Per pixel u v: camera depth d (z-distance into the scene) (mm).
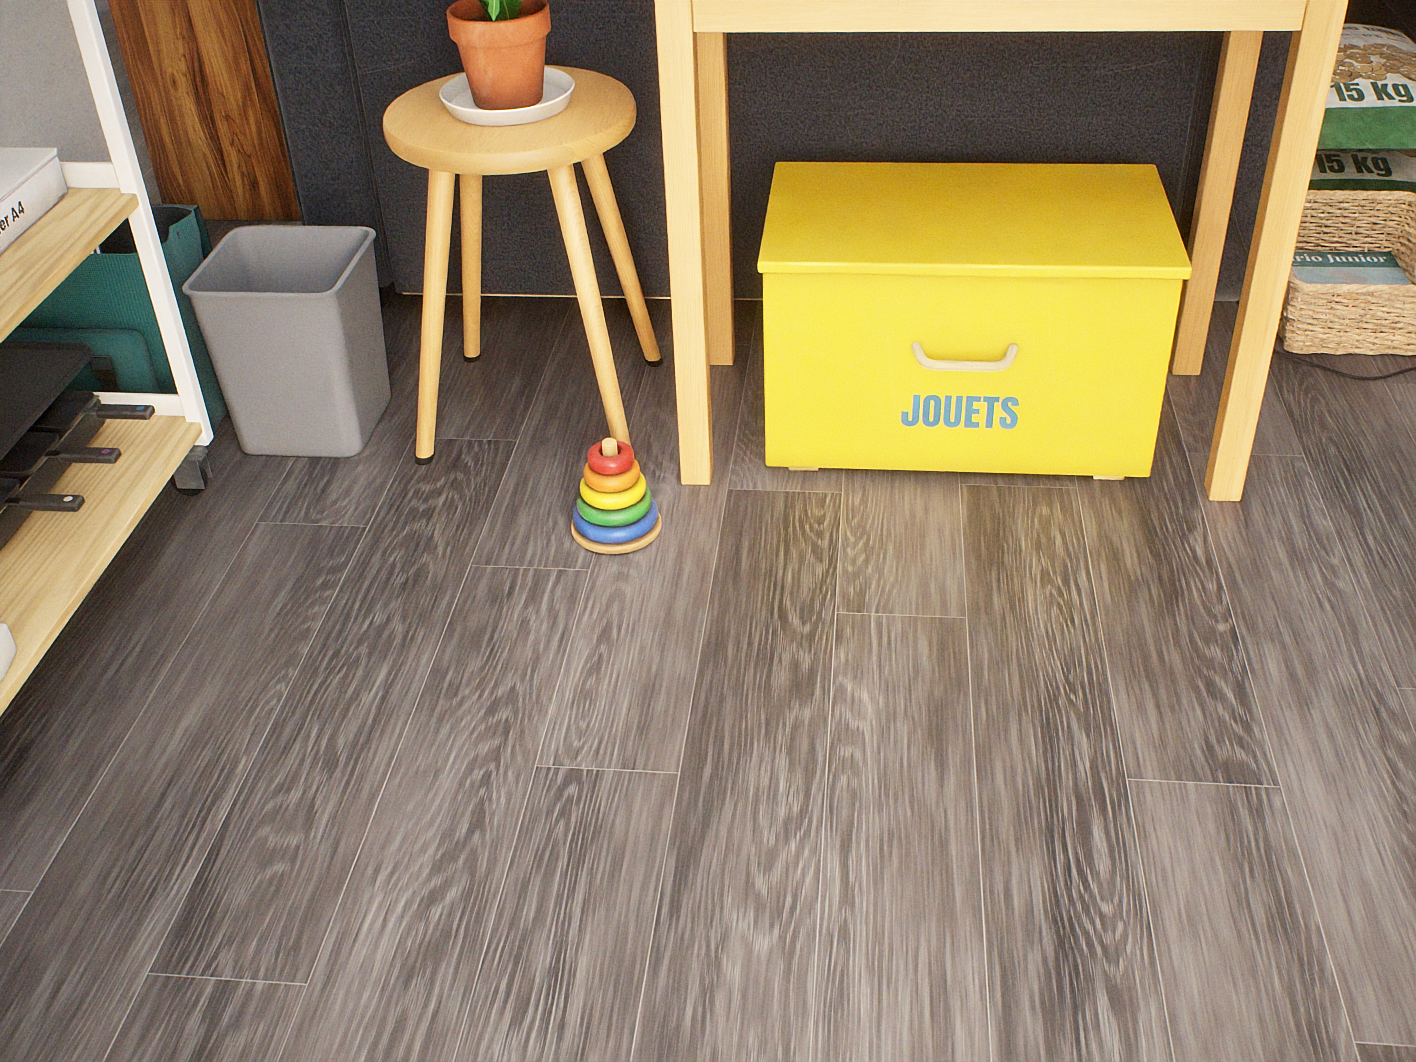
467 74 1814
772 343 1854
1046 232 1811
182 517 1939
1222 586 1744
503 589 1790
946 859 1422
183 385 1880
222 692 1656
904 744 1550
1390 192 2340
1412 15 3412
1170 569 1774
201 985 1335
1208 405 2071
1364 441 1983
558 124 1800
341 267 2069
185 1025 1301
